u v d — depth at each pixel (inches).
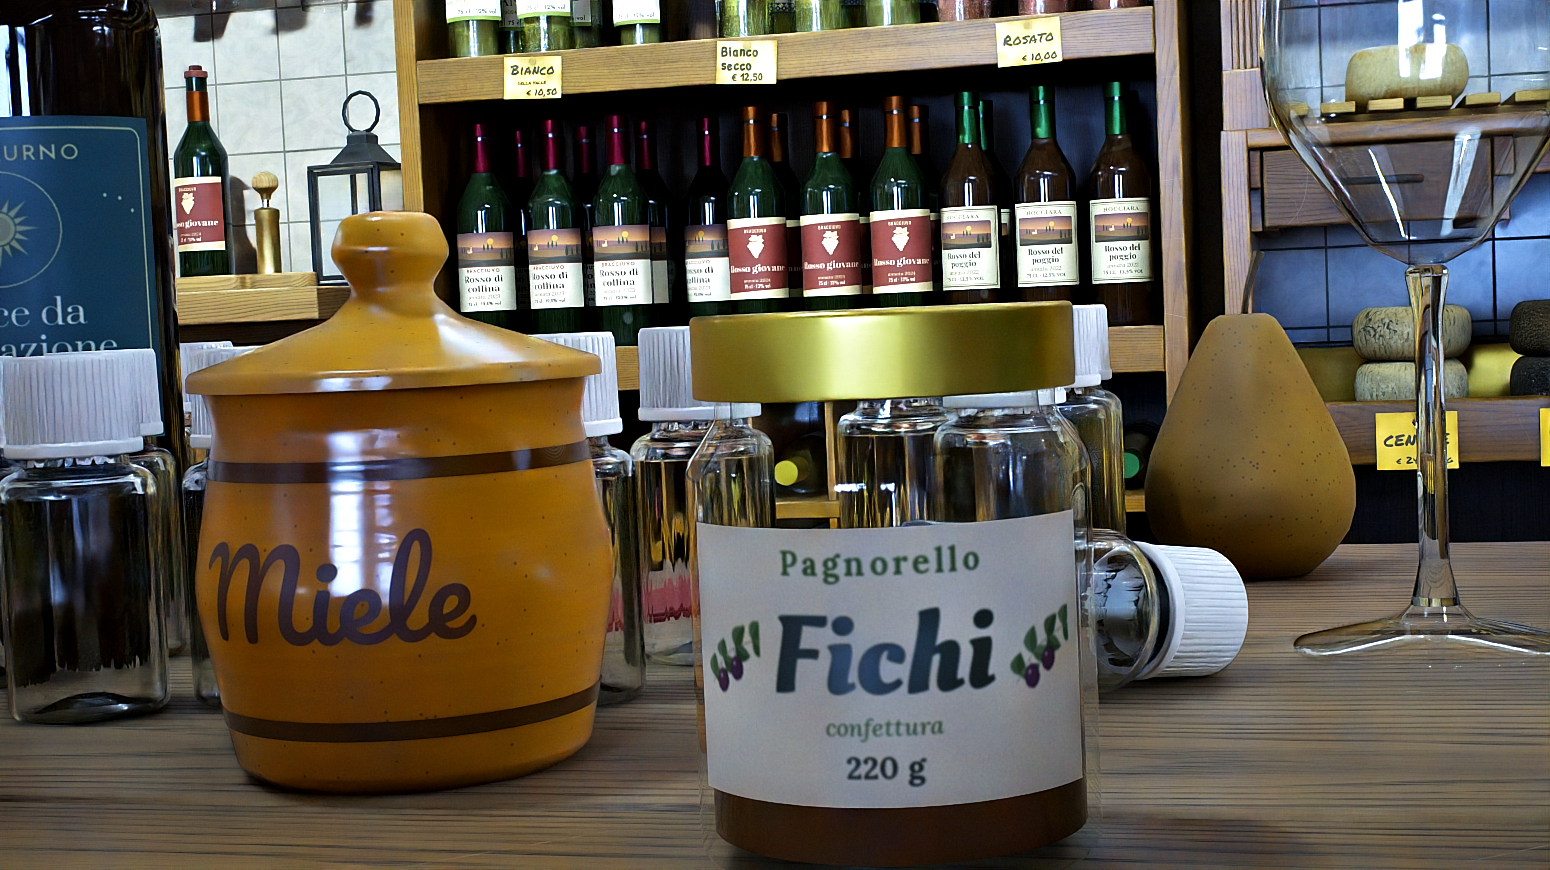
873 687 13.25
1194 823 15.10
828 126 105.56
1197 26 111.13
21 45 25.76
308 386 16.61
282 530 16.85
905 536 13.18
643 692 21.21
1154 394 112.31
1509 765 16.45
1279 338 27.31
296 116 123.13
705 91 114.60
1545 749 16.94
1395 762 16.72
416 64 107.31
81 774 18.46
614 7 113.17
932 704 13.25
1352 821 15.21
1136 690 20.18
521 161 114.76
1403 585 26.25
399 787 17.05
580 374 17.67
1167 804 15.69
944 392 13.26
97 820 16.69
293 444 16.89
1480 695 19.22
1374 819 15.19
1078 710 13.84
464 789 17.21
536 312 109.20
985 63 100.52
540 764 17.59
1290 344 27.47
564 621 17.45
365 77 121.96
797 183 111.30
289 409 16.84
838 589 13.25
